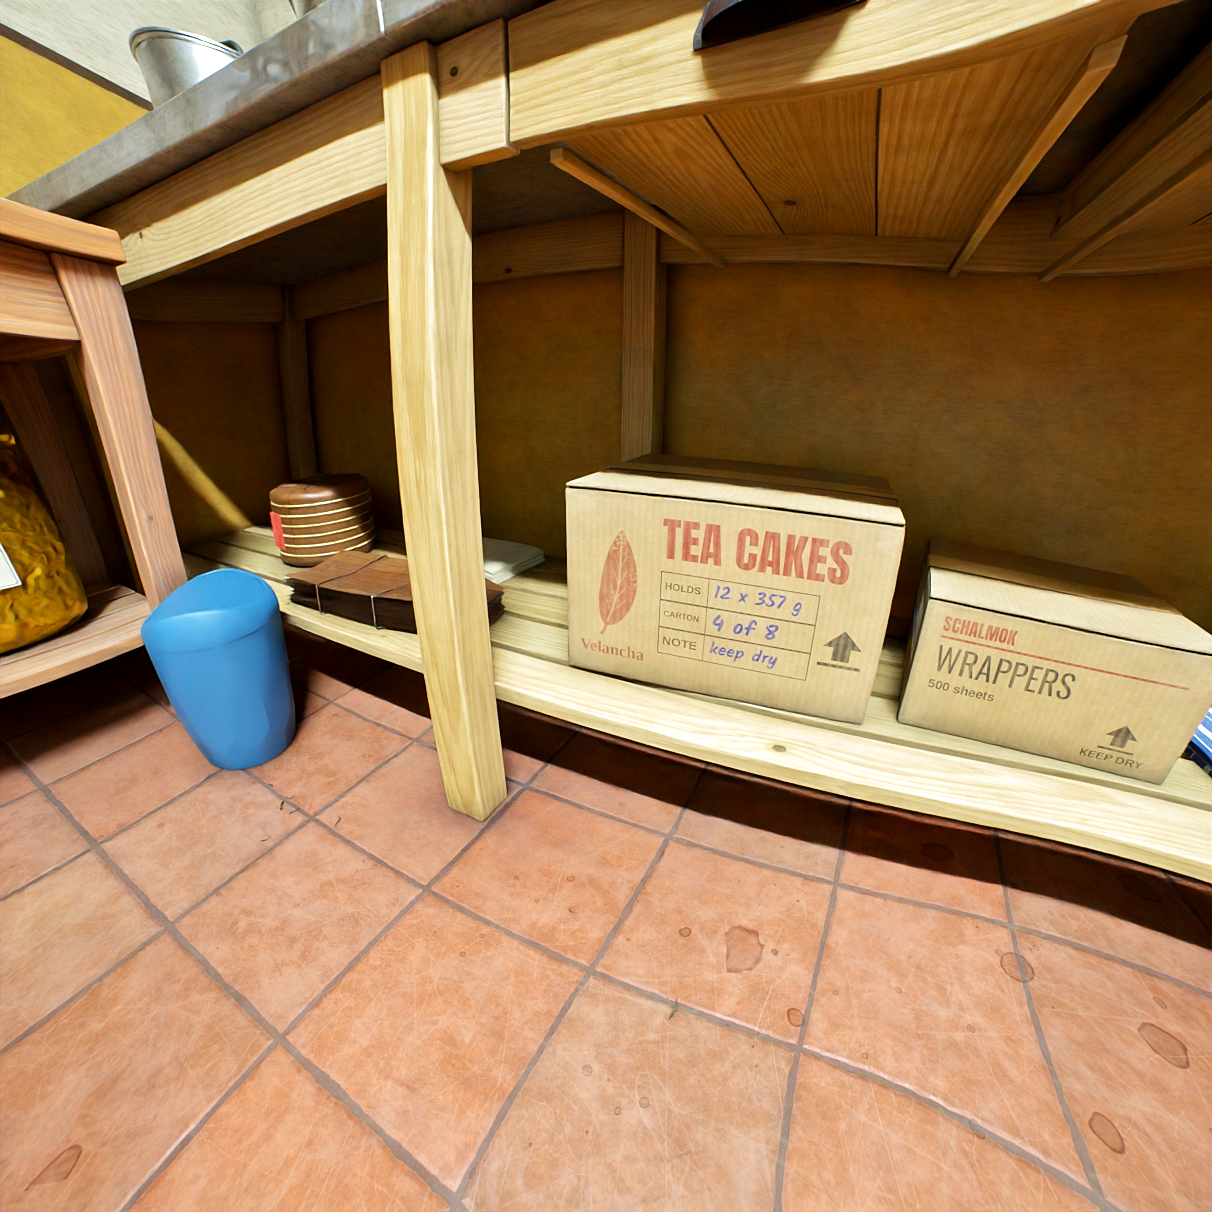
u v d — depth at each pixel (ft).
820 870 1.833
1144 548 2.158
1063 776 1.466
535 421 3.459
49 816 1.834
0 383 2.415
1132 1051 1.180
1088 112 1.324
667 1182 0.967
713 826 2.076
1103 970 1.354
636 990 1.416
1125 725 1.366
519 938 1.582
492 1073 1.165
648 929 1.629
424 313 1.384
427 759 2.423
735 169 1.444
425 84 1.136
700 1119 1.073
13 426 2.487
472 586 1.788
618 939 1.592
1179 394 1.920
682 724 1.801
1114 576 1.795
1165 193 1.109
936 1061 1.163
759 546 1.702
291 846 1.846
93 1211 0.938
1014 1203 0.951
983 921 1.535
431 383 1.454
